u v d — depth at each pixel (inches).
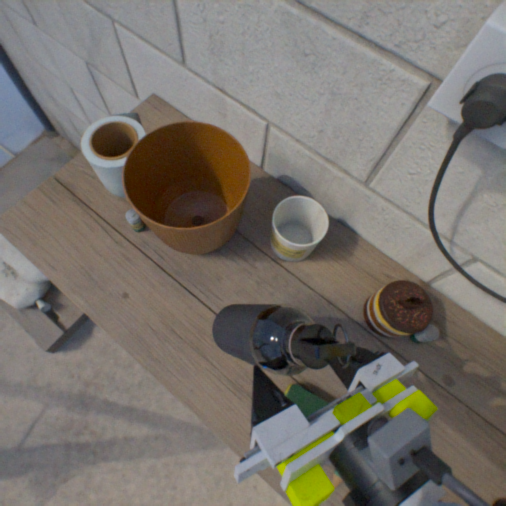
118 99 36.32
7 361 53.73
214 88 23.99
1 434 50.07
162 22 22.18
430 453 7.74
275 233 21.55
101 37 28.87
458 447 20.40
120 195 25.42
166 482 48.60
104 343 55.21
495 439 20.62
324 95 17.95
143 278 23.52
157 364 21.52
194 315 22.71
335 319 22.94
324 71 16.84
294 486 9.93
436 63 13.25
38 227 24.64
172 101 29.05
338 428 10.91
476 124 11.04
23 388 52.40
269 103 21.23
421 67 13.76
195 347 21.97
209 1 18.33
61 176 26.26
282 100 20.28
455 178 16.53
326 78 17.07
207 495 48.20
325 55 16.15
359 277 24.06
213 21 19.21
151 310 22.74
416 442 7.77
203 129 20.83
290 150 23.30
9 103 59.75
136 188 20.92
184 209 25.27
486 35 10.12
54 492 47.72
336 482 19.32
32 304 51.72
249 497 48.28
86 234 24.57
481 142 14.43
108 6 24.81
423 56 13.36
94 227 24.78
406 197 19.55
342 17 14.28
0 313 56.39
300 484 9.98
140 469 49.06
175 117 28.66
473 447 20.42
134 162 20.16
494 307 21.69
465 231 18.58
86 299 22.87
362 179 20.87
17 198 63.66
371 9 13.32
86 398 52.19
